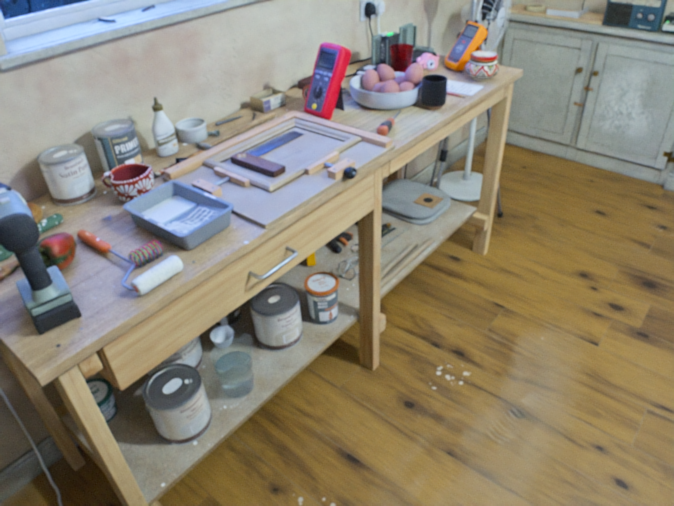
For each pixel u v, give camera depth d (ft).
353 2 6.639
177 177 4.420
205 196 3.906
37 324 2.939
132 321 3.110
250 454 5.476
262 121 5.376
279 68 6.064
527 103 10.526
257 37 5.647
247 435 5.666
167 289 3.287
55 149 4.183
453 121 5.636
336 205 4.436
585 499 4.916
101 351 3.121
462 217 7.539
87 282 3.374
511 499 4.960
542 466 5.221
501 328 6.821
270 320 5.309
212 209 3.852
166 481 4.403
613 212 8.946
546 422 5.638
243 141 4.866
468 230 8.667
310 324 5.891
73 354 2.864
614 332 6.670
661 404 5.742
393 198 7.695
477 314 7.052
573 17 9.310
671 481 5.004
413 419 5.752
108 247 3.574
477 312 7.083
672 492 4.912
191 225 3.670
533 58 10.008
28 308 2.900
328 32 6.483
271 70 5.979
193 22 4.974
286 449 5.510
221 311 3.775
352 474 5.250
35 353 2.874
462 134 10.583
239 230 3.797
